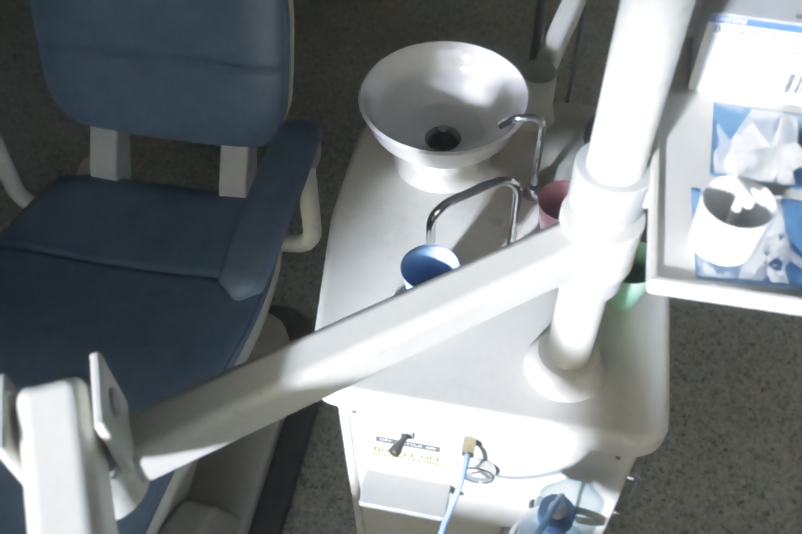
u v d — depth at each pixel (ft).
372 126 3.681
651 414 3.237
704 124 2.576
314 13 8.928
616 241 2.593
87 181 5.289
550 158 4.095
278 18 4.641
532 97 4.069
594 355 3.269
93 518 1.883
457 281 2.542
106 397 2.016
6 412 1.972
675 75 2.719
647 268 2.257
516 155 4.112
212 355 4.336
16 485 3.896
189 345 4.364
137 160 7.618
